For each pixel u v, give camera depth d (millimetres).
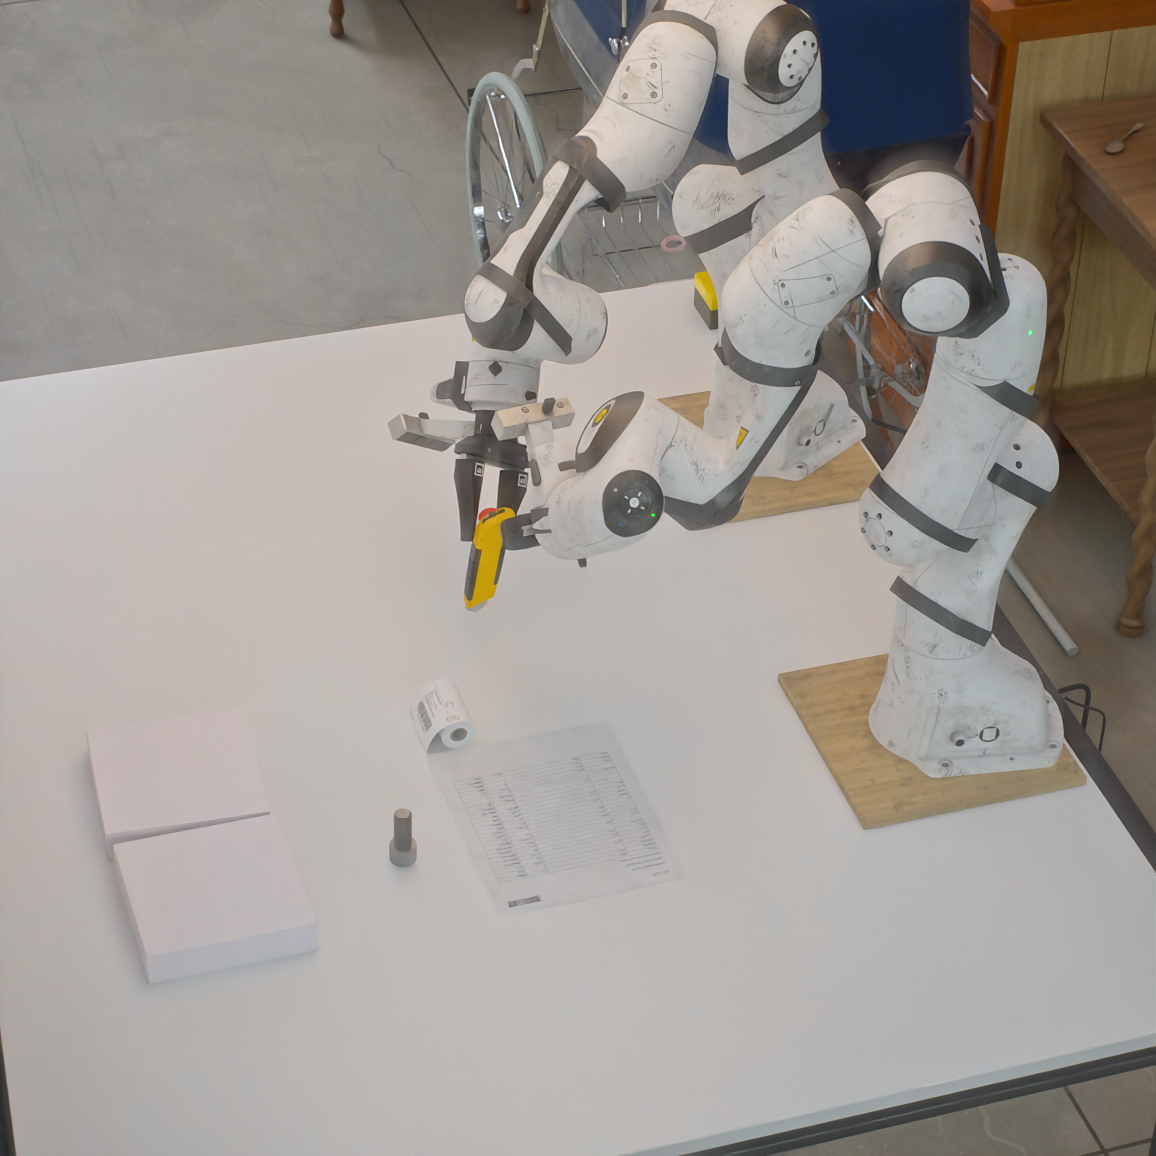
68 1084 3062
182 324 5689
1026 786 3458
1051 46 4911
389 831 3381
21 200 6031
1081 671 4953
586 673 3614
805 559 3808
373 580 3744
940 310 3047
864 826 3405
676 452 3268
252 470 3921
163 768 3391
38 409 4015
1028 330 3146
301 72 6492
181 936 3180
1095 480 5384
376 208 6049
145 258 5871
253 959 3206
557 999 3182
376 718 3535
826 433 3971
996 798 3446
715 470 3282
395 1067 3097
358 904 3286
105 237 5929
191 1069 3085
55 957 3206
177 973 3182
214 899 3227
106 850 3326
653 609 3717
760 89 3491
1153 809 4688
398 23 6687
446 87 6459
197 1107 3044
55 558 3758
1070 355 5313
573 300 3494
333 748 3490
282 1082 3075
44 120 6291
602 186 3437
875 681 3600
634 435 3246
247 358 4128
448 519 3850
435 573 3760
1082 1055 3154
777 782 3469
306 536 3812
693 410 4041
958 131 4645
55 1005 3150
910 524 3246
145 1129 3018
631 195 6123
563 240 5975
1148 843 3411
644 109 3432
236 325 5692
